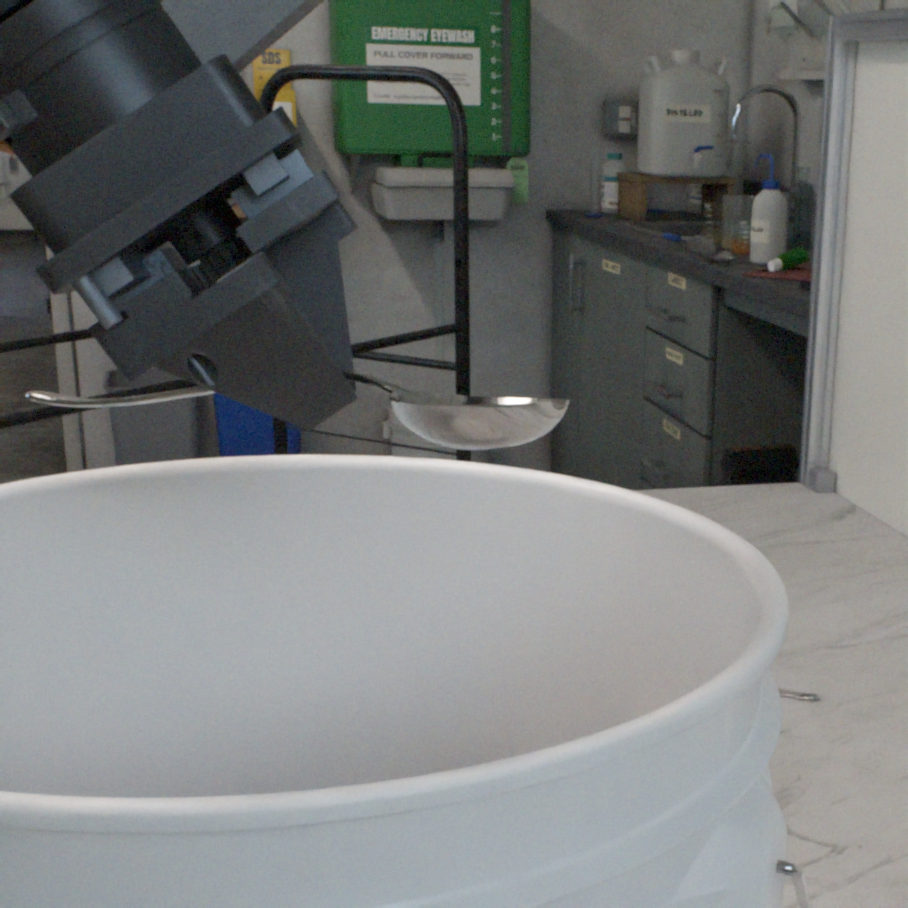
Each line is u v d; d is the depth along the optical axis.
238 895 0.311
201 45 0.380
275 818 0.300
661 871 0.372
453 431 0.383
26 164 0.381
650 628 0.535
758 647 0.390
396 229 4.275
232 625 0.584
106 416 4.205
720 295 3.113
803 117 4.068
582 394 4.177
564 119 4.314
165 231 0.397
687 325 3.267
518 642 0.580
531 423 0.383
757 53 4.354
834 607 1.551
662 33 4.318
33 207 0.355
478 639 0.587
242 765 0.600
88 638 0.555
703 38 4.357
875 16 1.731
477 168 4.009
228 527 0.573
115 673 0.565
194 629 0.578
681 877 0.382
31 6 0.357
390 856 0.318
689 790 0.374
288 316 0.381
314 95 4.100
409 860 0.320
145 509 0.557
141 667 0.571
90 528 0.547
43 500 0.532
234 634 0.585
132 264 0.374
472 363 4.459
